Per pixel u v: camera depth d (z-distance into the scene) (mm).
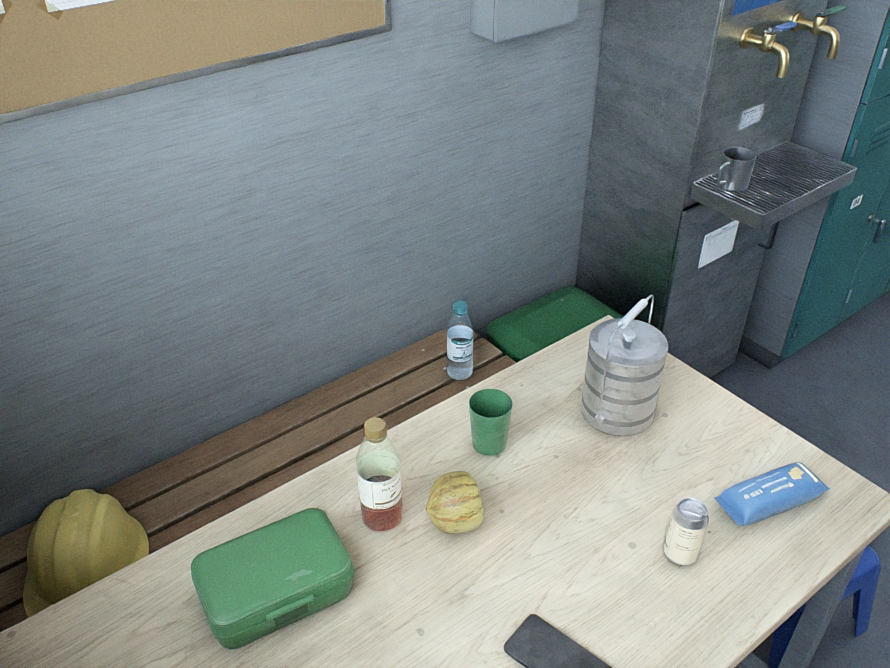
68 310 1548
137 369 1707
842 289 2691
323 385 2072
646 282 2268
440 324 2238
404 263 2039
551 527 1299
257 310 1826
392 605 1188
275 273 1807
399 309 2109
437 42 1774
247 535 1198
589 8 2006
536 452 1429
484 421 1365
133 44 1371
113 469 1794
